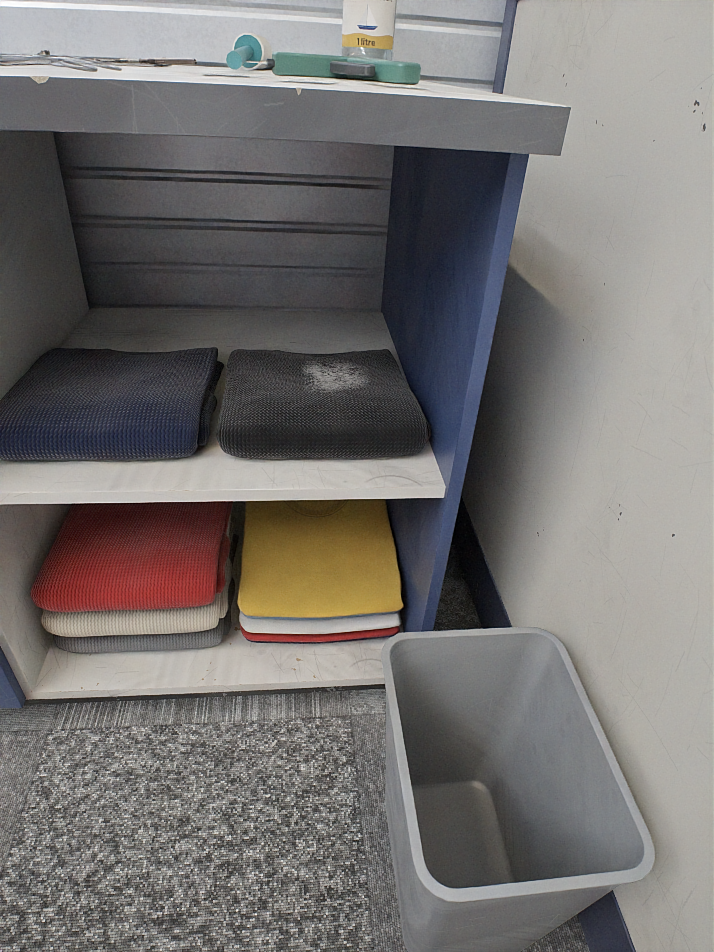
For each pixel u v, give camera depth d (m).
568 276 0.766
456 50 0.985
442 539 0.763
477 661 0.750
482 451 1.127
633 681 0.627
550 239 0.817
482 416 1.124
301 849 0.816
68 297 1.037
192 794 0.869
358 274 1.205
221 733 0.952
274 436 0.719
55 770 0.883
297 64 0.679
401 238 0.990
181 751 0.922
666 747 0.569
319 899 0.767
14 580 0.823
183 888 0.767
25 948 0.700
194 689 0.904
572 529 0.766
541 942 0.739
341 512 1.125
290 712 0.990
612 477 0.667
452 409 0.691
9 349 0.815
